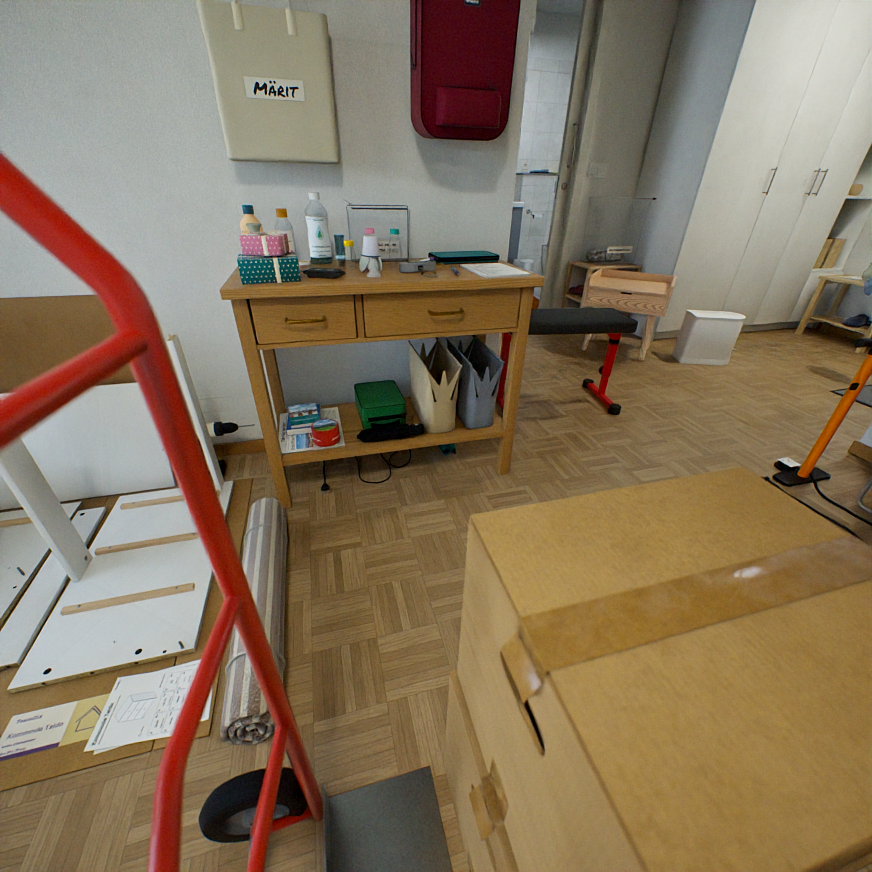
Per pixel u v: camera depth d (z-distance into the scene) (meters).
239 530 1.358
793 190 2.774
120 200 1.232
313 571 1.227
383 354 1.697
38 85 1.072
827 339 3.256
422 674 0.975
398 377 1.768
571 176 2.952
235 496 1.504
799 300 3.291
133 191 1.229
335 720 0.888
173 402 0.302
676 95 2.663
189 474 0.331
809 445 1.888
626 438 1.912
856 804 0.254
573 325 1.888
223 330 1.489
